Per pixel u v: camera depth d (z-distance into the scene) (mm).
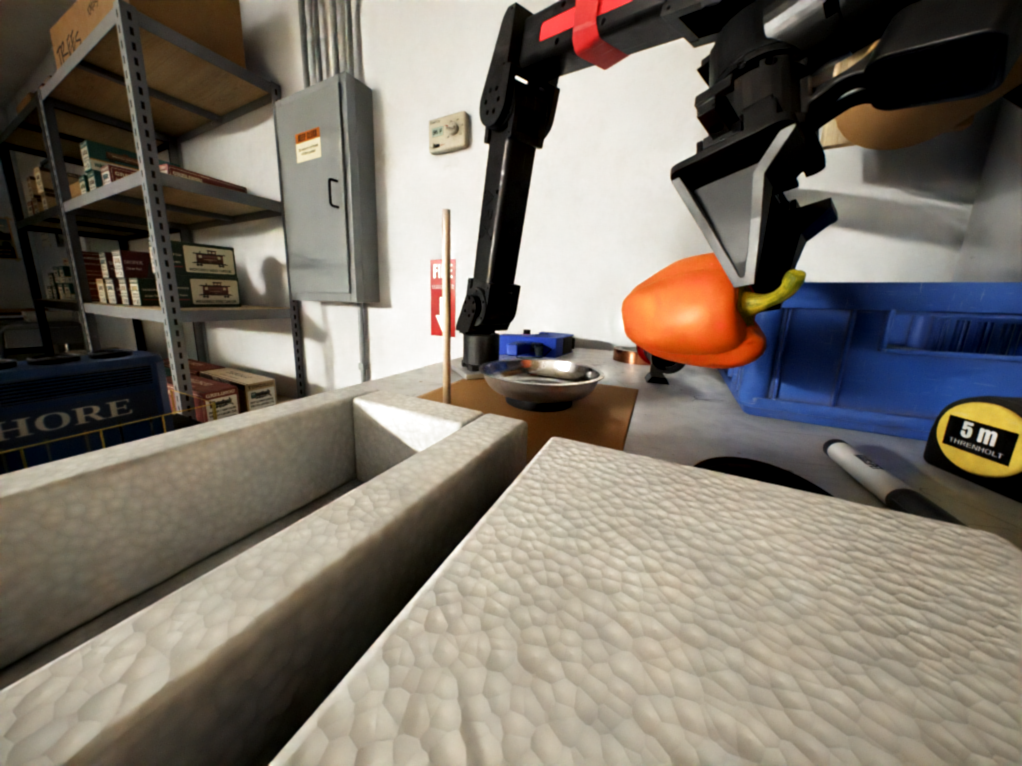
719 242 211
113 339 2792
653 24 291
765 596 69
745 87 223
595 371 419
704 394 475
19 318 3255
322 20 1182
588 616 63
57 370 176
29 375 168
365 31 1101
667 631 61
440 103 1010
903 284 312
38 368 172
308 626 68
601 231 848
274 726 64
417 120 1057
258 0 1324
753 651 58
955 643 60
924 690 52
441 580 71
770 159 184
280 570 72
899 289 313
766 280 240
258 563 74
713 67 252
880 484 221
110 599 116
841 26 201
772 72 216
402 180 1121
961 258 572
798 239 233
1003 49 155
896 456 293
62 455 179
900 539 86
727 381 477
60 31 1311
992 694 52
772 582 72
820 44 211
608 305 867
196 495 134
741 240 205
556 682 52
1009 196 501
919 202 590
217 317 1235
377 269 1227
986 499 230
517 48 399
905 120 413
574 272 895
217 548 143
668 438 321
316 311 1446
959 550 83
